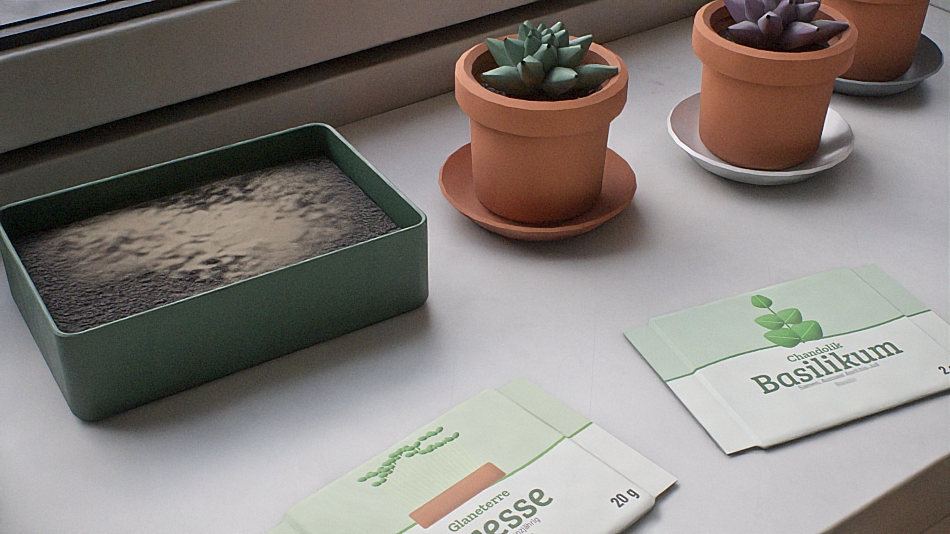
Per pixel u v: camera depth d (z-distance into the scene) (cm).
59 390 47.5
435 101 67.3
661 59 71.7
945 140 64.1
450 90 68.4
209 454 44.7
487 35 68.2
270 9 59.5
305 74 63.8
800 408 46.5
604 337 50.4
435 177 60.7
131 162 58.9
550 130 52.3
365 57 65.5
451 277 53.8
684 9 76.4
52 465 44.2
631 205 58.7
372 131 64.5
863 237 56.6
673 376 48.2
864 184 60.4
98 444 45.1
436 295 52.7
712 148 61.0
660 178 60.8
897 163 62.1
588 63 57.3
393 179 60.5
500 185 55.4
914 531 46.4
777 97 57.6
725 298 52.2
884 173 61.3
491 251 55.5
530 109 51.8
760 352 49.2
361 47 63.7
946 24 76.1
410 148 63.0
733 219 57.8
